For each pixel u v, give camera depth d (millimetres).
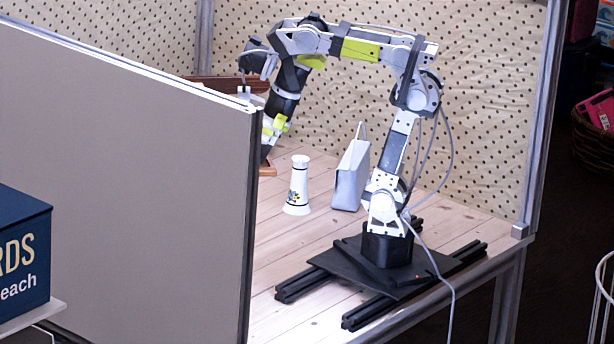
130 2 3928
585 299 5375
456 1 3689
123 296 3067
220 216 2861
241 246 2850
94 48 2981
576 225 5873
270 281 3427
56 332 3238
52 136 3068
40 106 3066
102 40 3891
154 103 2884
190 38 4141
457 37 3713
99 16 3859
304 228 3661
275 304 3340
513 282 3737
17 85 3089
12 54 3074
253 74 4110
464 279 3526
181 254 2944
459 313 5231
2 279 1906
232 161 2809
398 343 5034
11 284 1921
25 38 3041
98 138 2994
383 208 3377
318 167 3963
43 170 3109
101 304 3111
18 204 1935
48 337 2021
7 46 3077
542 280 5474
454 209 3804
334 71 3952
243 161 2793
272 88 3360
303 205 3721
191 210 2900
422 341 5055
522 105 3657
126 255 3032
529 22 3590
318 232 3648
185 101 2838
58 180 3090
